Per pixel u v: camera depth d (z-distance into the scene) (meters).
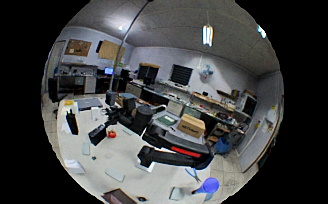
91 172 0.121
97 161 0.207
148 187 0.184
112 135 0.402
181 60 2.564
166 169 0.321
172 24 1.300
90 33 1.343
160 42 2.519
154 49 3.055
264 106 0.761
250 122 1.261
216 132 1.748
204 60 2.189
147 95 3.060
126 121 0.258
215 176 0.636
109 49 2.475
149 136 0.234
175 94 2.775
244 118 1.607
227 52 1.450
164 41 2.359
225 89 1.954
